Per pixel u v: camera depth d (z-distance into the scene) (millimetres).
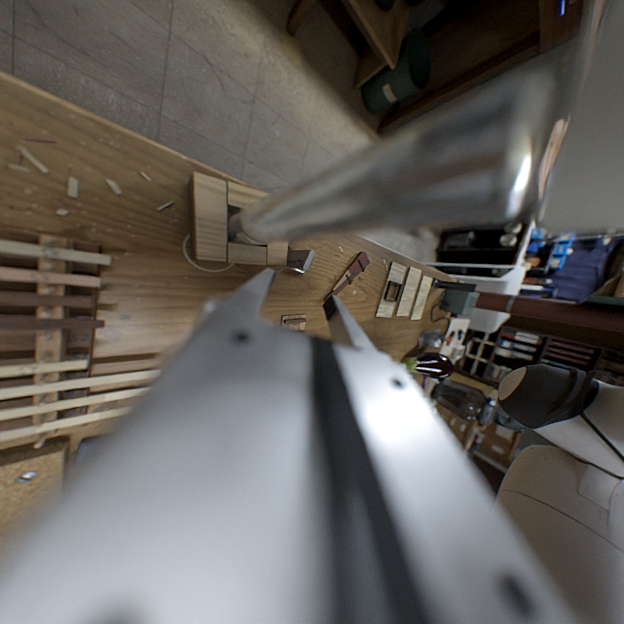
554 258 1918
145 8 634
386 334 528
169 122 733
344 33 1042
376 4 816
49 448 179
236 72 814
